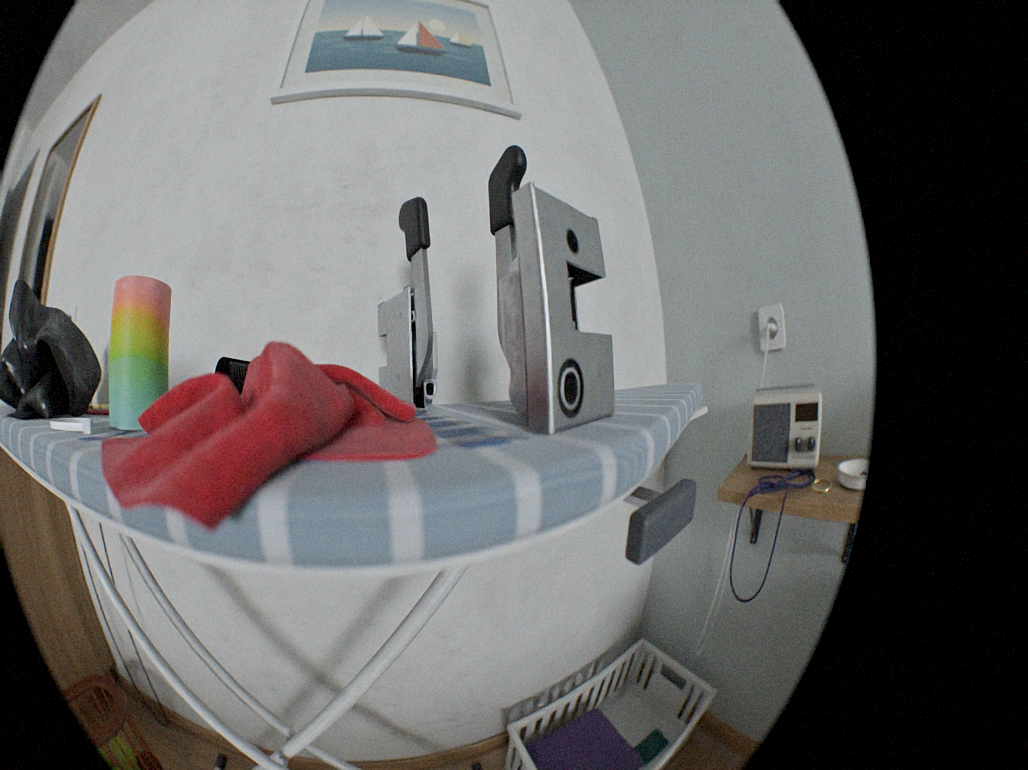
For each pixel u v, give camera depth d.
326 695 0.435
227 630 0.402
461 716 0.490
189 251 0.440
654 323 0.664
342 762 0.254
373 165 0.526
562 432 0.158
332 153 0.511
